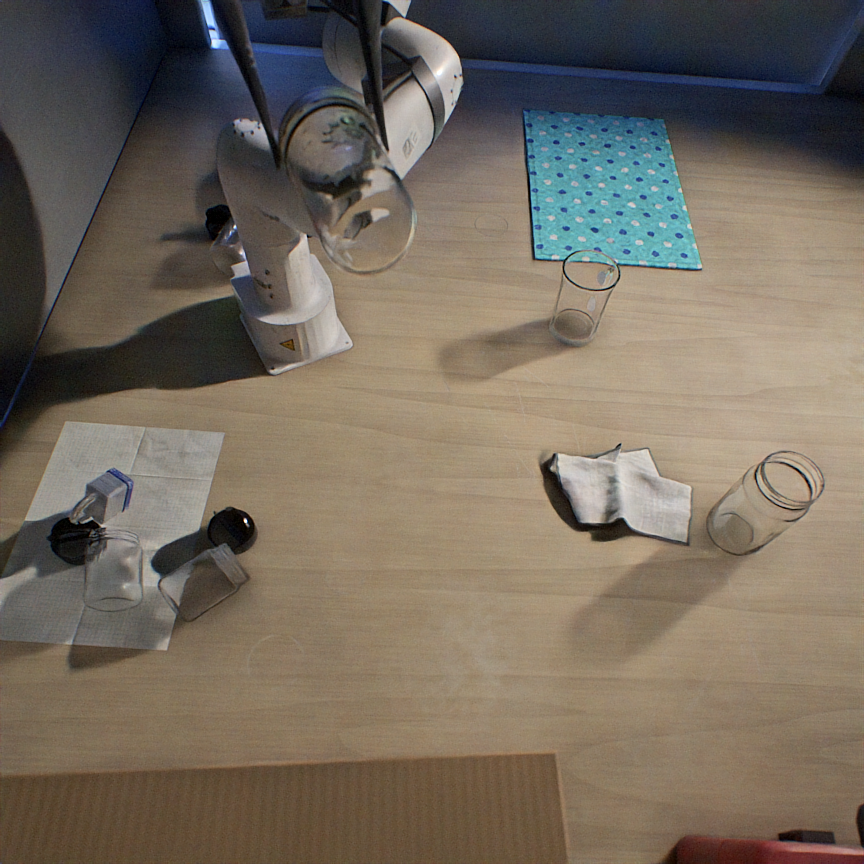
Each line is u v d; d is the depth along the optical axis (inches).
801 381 34.21
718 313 36.29
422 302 35.36
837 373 34.63
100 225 36.78
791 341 35.58
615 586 27.90
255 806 12.39
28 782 12.36
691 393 33.36
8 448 29.42
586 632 26.82
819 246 39.60
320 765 12.81
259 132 23.52
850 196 42.21
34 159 31.53
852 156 44.41
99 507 26.42
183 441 30.14
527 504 29.60
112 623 25.82
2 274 29.58
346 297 35.20
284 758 23.80
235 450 30.08
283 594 26.84
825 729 25.47
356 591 27.09
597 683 25.82
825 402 33.60
